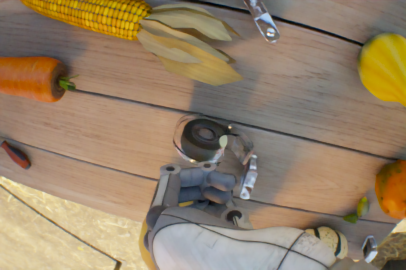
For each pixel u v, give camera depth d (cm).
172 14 25.8
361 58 24.9
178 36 24.9
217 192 21.9
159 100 36.0
